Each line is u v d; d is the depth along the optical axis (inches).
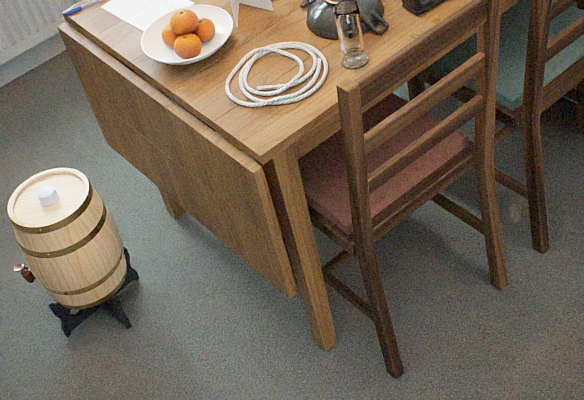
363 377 95.68
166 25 88.85
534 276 100.87
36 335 107.53
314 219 88.12
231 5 88.78
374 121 94.06
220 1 94.18
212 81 85.05
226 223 90.08
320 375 96.76
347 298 93.94
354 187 77.73
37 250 96.13
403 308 100.88
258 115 80.47
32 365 104.57
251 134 78.85
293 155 81.35
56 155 129.91
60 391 101.37
